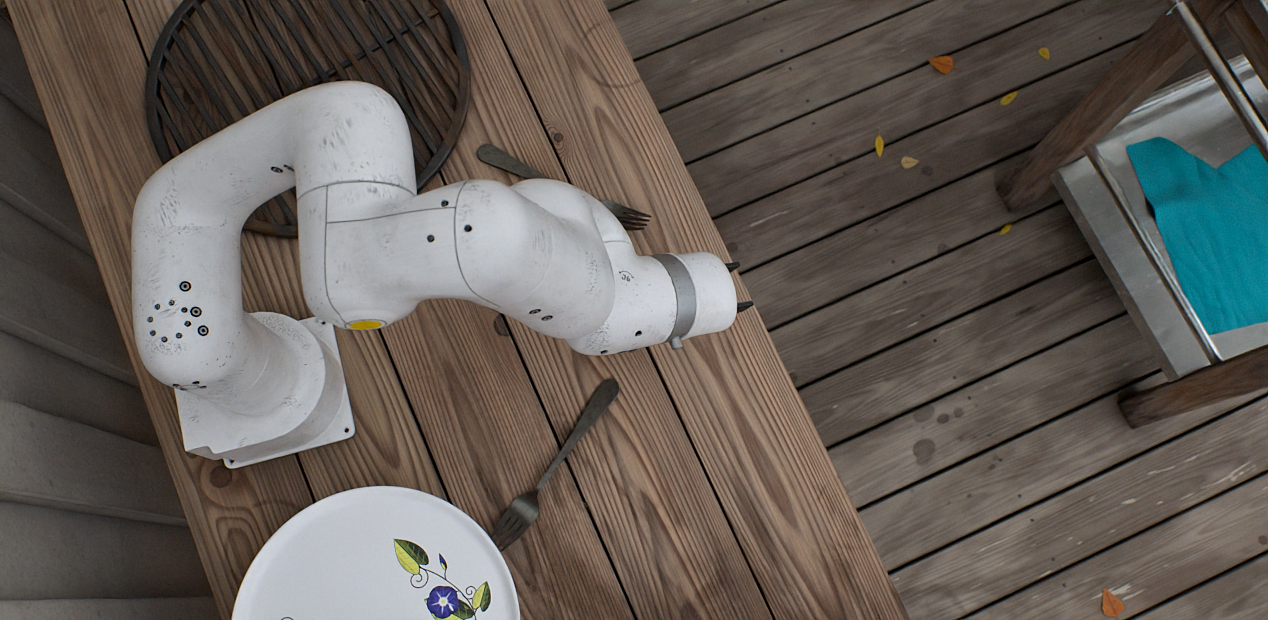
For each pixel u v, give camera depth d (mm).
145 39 1158
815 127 2110
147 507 1449
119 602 1247
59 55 1152
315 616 931
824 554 1031
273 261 1098
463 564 942
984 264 2045
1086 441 1964
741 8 2172
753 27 2162
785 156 2095
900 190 2080
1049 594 1899
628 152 1129
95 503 1297
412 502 955
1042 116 2119
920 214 2068
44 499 1187
